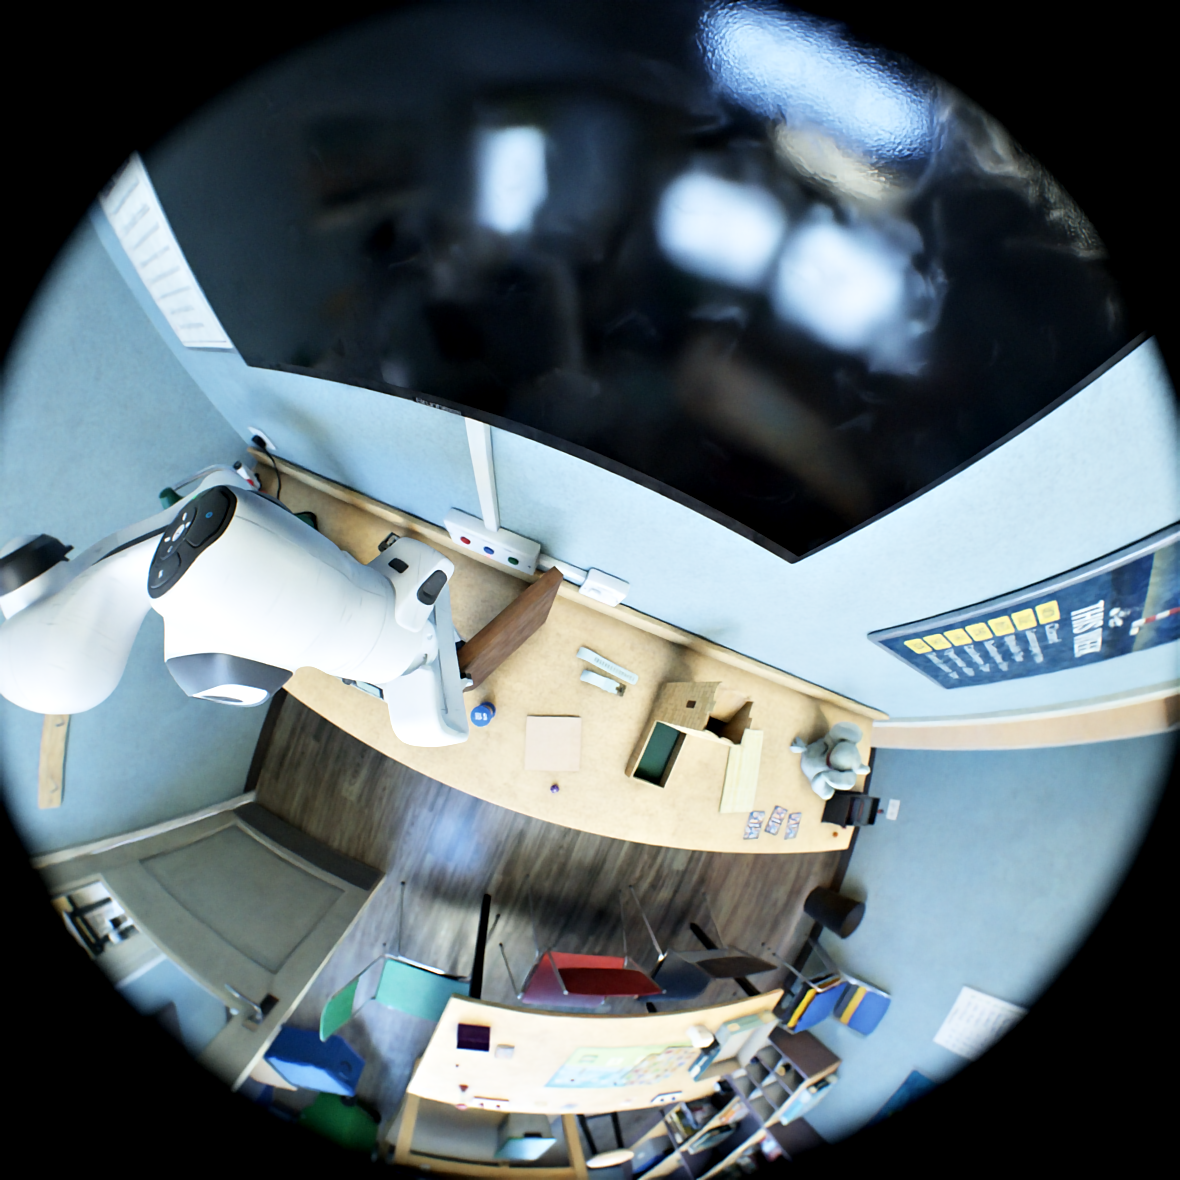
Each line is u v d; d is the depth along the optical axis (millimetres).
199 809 526
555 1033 358
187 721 544
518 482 411
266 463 654
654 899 1177
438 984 527
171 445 352
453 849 1118
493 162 57
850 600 352
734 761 671
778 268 74
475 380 190
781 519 207
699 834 599
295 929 393
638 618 689
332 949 405
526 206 78
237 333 155
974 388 60
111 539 118
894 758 1462
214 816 592
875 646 427
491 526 528
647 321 121
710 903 1195
